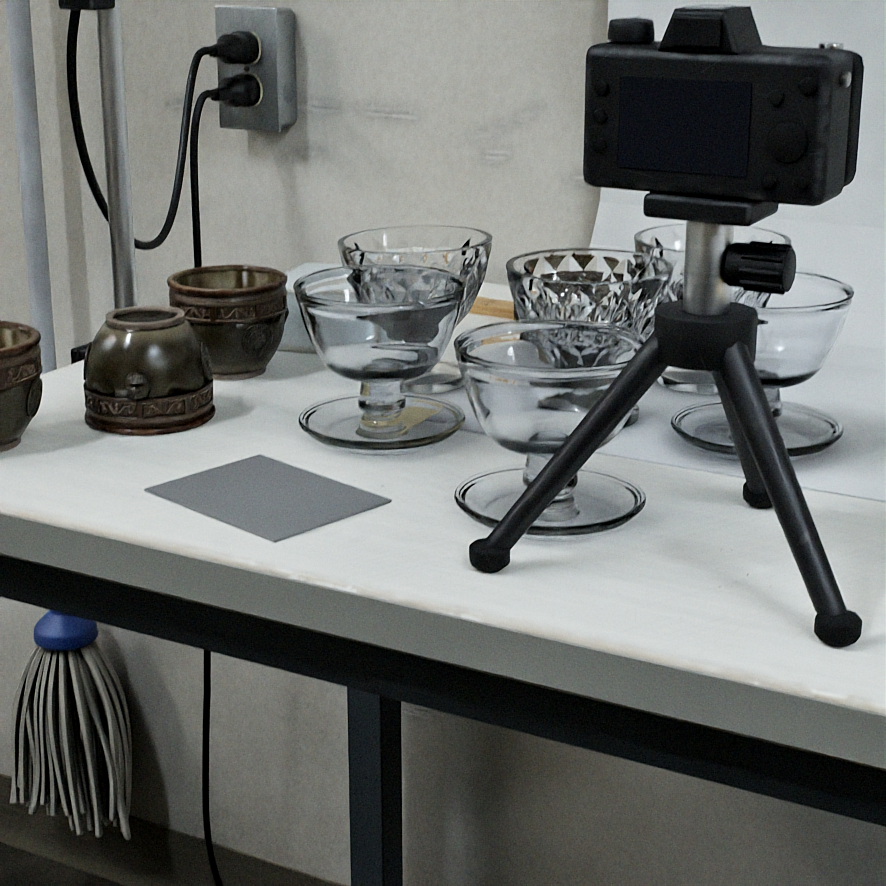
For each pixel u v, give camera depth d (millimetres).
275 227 1664
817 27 1330
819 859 1557
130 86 1704
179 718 1915
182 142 1490
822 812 1542
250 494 997
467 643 842
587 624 826
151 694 1927
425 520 961
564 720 876
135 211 1745
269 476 1027
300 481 1019
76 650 1867
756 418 822
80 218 1784
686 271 841
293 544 926
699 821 1610
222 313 1201
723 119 795
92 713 1868
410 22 1528
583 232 1501
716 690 780
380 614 864
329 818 1844
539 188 1510
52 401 1184
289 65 1588
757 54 782
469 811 1745
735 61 786
